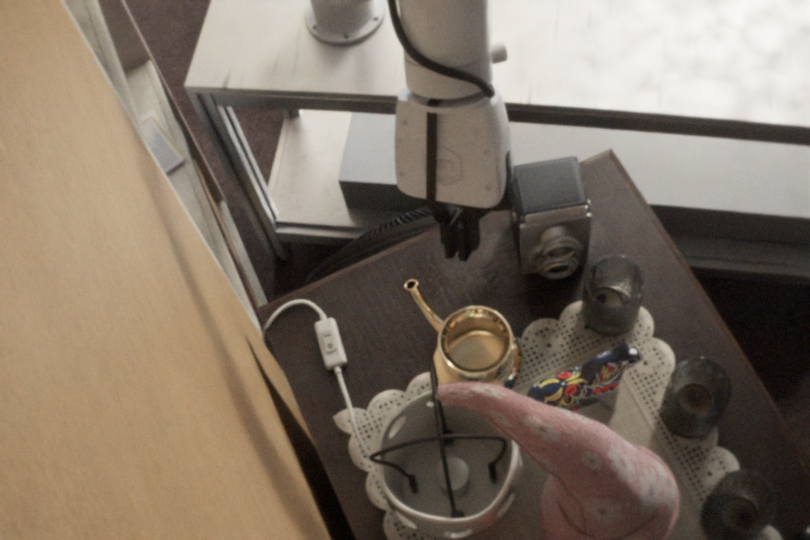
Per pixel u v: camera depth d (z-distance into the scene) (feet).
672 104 4.652
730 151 5.847
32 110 1.610
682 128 4.722
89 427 1.139
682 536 3.254
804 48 4.708
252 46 5.103
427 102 2.801
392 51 4.978
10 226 1.176
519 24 4.960
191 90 5.066
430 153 2.910
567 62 4.825
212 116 5.271
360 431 3.555
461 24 2.642
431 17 2.629
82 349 1.271
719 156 5.841
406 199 6.157
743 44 4.757
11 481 0.818
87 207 1.743
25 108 1.559
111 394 1.318
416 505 3.362
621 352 3.133
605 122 4.787
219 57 5.099
